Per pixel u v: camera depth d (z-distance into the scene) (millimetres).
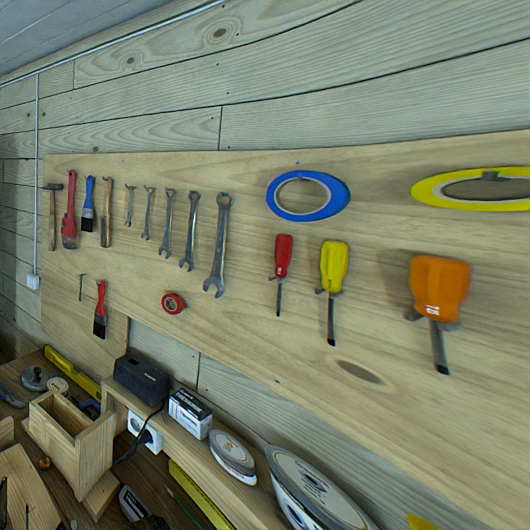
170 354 1032
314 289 656
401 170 623
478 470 656
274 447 778
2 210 1904
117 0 932
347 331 684
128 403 976
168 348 1037
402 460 693
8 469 984
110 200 1155
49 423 1022
